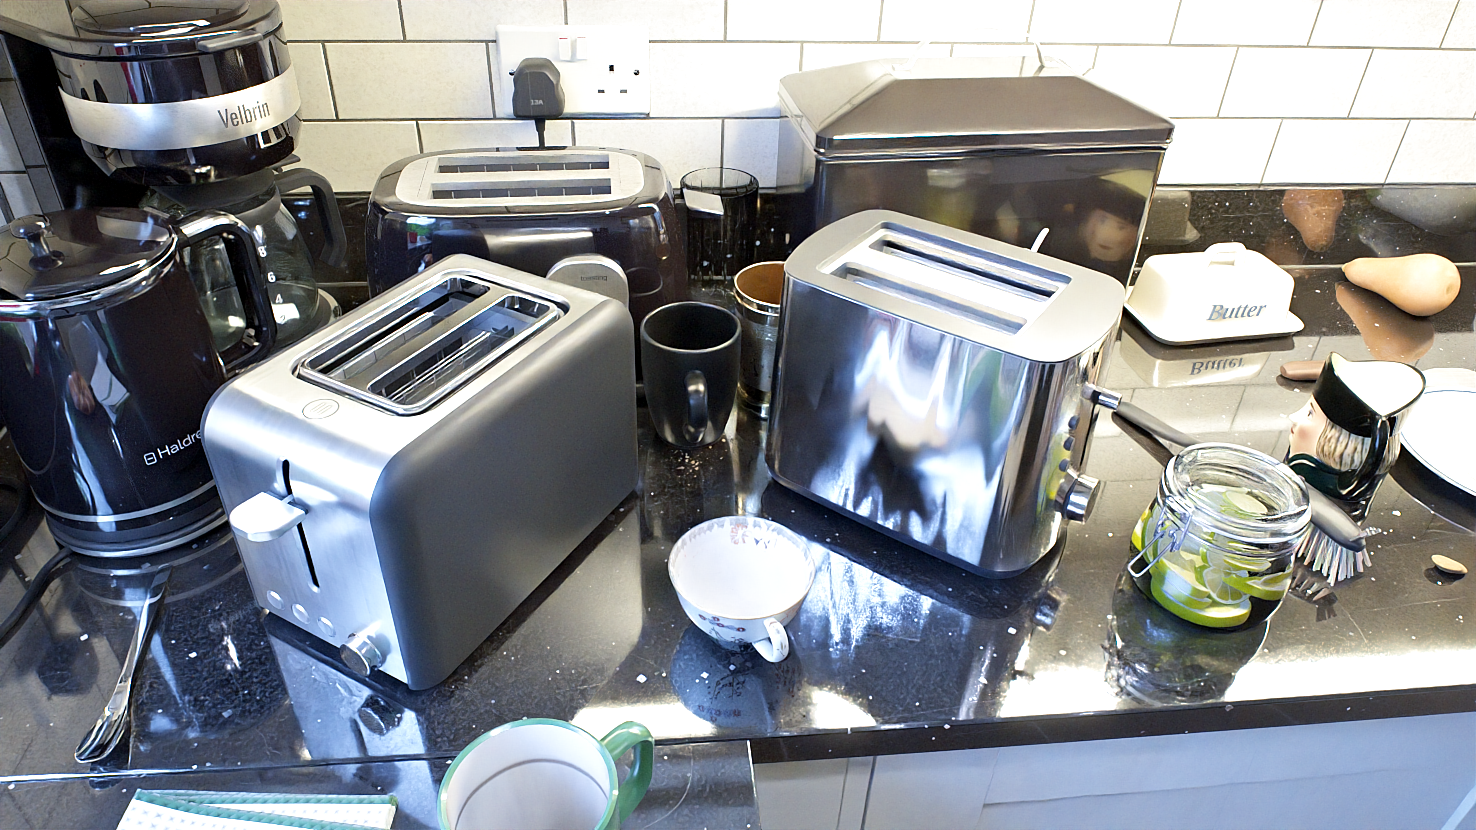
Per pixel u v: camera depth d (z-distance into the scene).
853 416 0.730
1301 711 0.673
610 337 0.704
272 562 0.643
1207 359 1.017
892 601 0.728
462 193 0.855
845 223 0.785
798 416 0.763
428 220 0.801
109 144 0.738
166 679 0.650
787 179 0.964
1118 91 0.908
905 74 0.881
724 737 0.629
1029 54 1.030
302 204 1.034
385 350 0.704
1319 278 1.175
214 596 0.711
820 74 0.929
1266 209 1.149
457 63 0.979
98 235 0.673
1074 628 0.712
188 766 0.598
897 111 0.852
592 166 0.913
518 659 0.674
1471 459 0.882
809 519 0.799
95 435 0.676
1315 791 0.792
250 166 0.780
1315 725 0.726
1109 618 0.721
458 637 0.645
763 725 0.636
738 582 0.721
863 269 0.745
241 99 0.750
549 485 0.690
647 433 0.886
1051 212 0.912
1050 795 0.743
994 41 1.019
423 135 1.016
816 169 0.857
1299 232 1.171
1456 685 0.679
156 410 0.691
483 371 0.638
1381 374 0.850
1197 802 0.783
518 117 0.980
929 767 0.707
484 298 0.703
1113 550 0.780
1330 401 0.820
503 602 0.681
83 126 0.740
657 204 0.840
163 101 0.721
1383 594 0.748
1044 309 0.695
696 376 0.800
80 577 0.722
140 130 0.728
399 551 0.572
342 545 0.587
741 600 0.710
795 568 0.703
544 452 0.671
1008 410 0.654
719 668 0.673
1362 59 1.067
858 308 0.686
